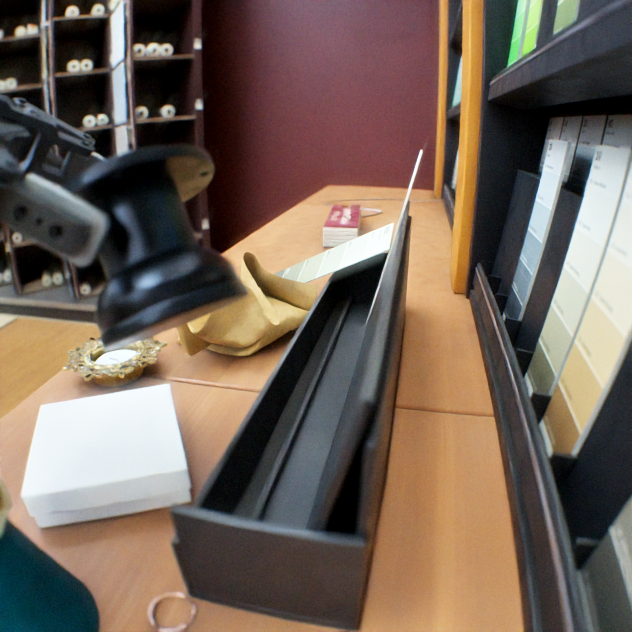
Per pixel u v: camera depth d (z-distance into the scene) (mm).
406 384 349
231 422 305
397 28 2227
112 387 341
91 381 349
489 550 204
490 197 460
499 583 186
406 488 248
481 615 171
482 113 425
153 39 2251
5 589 122
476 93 430
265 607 172
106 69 2015
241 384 349
